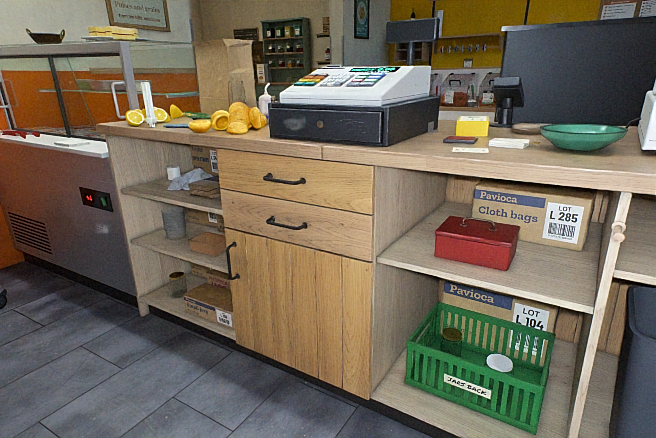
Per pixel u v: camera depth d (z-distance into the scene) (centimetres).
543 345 150.0
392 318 145.3
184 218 218.4
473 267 116.9
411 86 128.6
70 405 154.3
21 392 161.5
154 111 174.6
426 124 136.5
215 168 203.7
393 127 115.5
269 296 150.9
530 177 92.2
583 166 88.2
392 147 114.0
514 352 156.8
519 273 113.2
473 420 130.0
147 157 194.9
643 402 100.4
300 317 145.5
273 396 155.3
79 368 173.0
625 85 176.1
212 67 193.3
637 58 172.2
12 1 246.4
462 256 119.1
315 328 143.2
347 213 122.2
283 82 766.1
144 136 160.0
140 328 198.2
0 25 243.5
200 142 144.7
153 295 205.1
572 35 176.5
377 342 137.1
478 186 137.0
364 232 120.9
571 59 179.1
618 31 171.4
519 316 151.6
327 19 562.3
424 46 597.2
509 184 136.9
